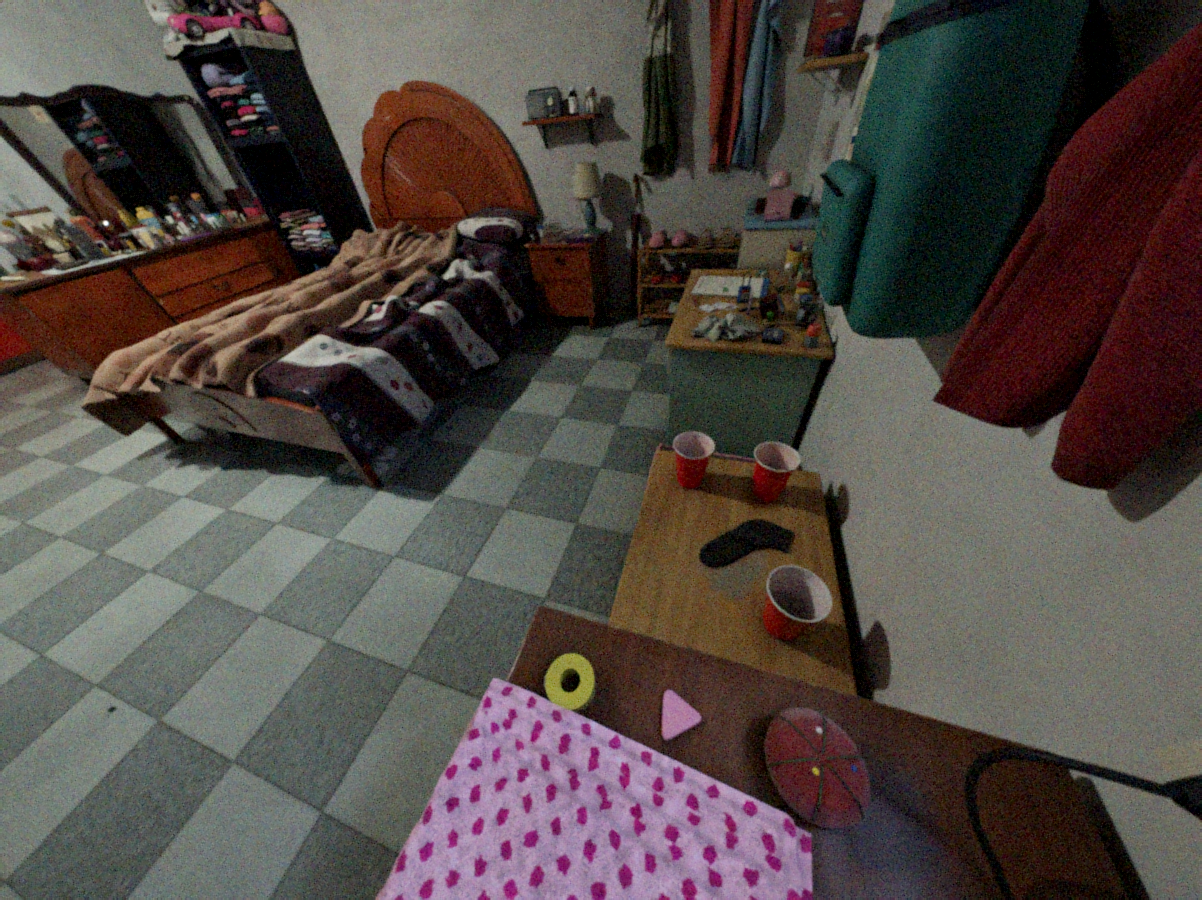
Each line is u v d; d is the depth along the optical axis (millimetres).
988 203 378
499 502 1507
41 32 2165
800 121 1921
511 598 1199
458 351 1954
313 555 1390
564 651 375
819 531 812
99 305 2172
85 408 1744
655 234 2273
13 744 1009
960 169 371
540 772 293
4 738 1022
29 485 1850
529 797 282
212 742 974
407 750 926
